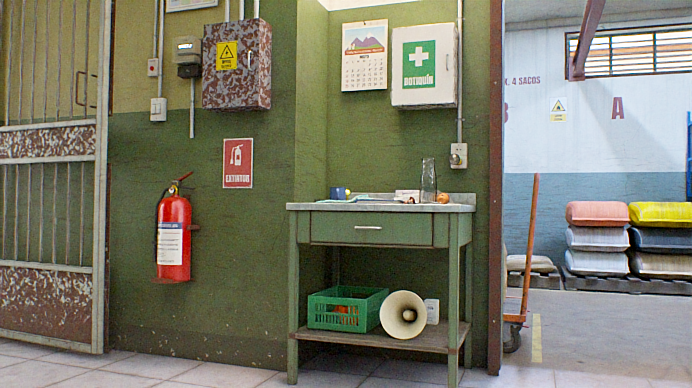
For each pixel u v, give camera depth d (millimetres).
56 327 2765
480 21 2635
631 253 5317
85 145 2708
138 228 2799
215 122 2659
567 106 6204
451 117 2671
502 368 2589
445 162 2675
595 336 3262
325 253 2876
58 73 2802
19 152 2923
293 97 2521
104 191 2658
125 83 2852
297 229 2326
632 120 5975
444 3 2697
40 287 2823
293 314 2318
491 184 2498
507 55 6445
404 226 2163
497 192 2488
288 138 2524
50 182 3012
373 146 2802
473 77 2640
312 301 2386
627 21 5999
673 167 5827
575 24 6176
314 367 2576
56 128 2803
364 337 2259
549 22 6294
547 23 6301
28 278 2865
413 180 2727
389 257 2758
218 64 2521
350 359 2721
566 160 6196
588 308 4203
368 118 2815
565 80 6220
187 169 2707
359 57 2819
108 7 2673
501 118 2586
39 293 2826
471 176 2631
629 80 5994
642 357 2792
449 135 2672
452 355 2089
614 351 2912
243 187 2592
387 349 2749
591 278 5057
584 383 2367
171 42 2760
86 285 2680
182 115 2725
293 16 2532
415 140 2729
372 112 2808
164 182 2751
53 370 2450
